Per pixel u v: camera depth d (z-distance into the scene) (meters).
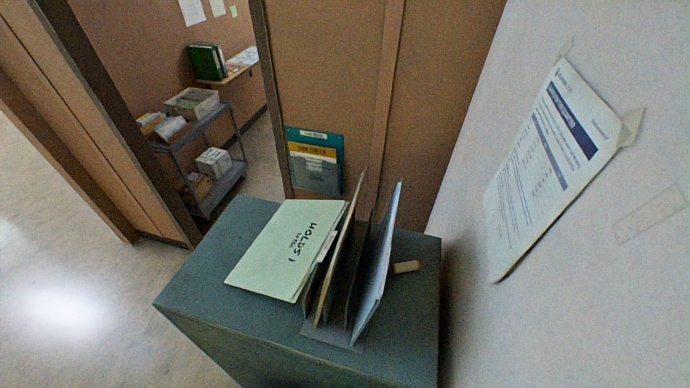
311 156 1.203
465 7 0.735
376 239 0.702
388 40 0.834
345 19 0.834
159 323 1.898
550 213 0.317
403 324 0.602
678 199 0.182
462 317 0.557
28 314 1.943
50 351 1.773
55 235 2.444
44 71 1.353
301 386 0.815
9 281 2.125
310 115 1.099
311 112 1.088
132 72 2.079
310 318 0.607
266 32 0.916
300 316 0.615
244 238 0.770
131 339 1.824
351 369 0.543
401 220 1.365
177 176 2.702
